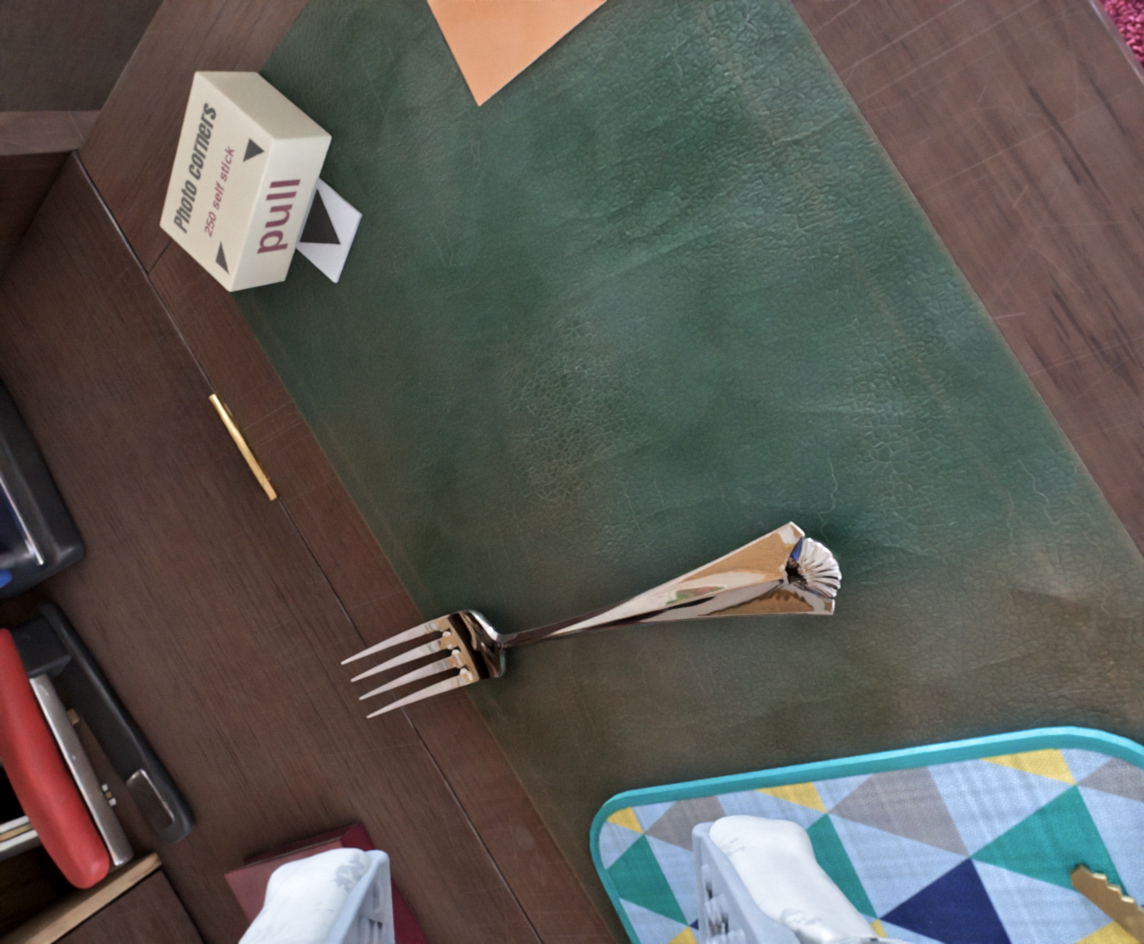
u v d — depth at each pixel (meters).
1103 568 0.236
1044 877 0.264
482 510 0.342
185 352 0.409
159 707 0.511
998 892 0.272
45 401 0.483
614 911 0.366
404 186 0.318
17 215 0.432
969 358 0.238
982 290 0.233
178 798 0.521
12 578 0.524
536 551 0.334
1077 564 0.239
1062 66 0.211
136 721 0.530
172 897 0.559
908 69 0.227
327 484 0.384
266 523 0.413
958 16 0.218
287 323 0.368
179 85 0.363
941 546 0.256
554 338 0.303
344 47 0.315
